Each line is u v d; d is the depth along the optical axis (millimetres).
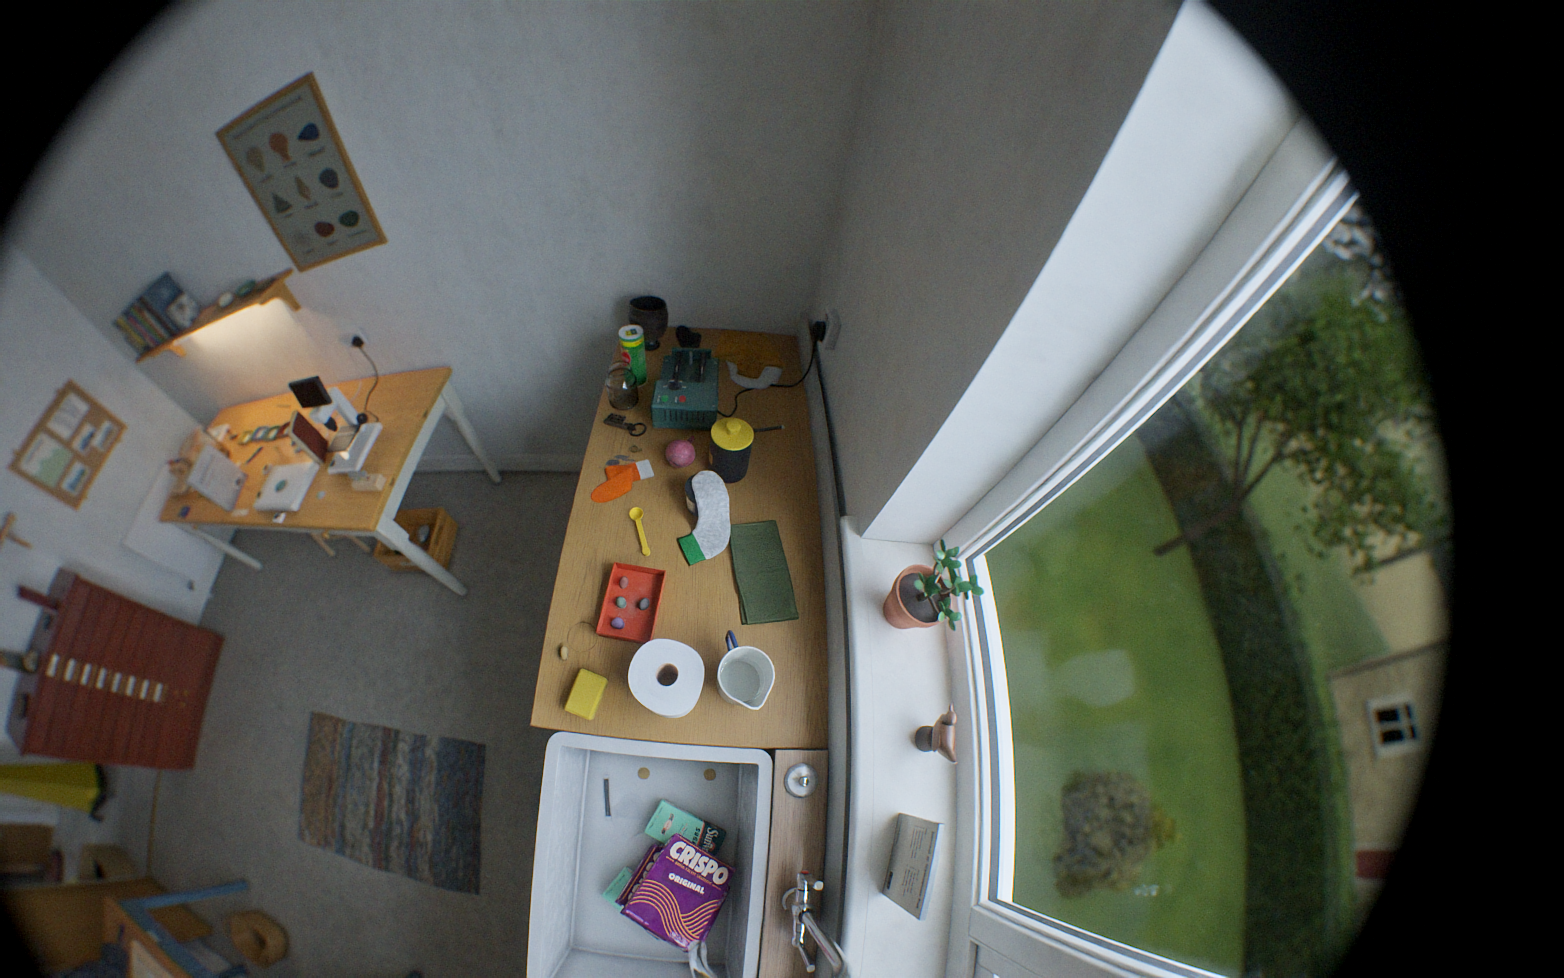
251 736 1459
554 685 796
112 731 867
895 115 442
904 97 397
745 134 700
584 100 623
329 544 1947
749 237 973
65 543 799
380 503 1155
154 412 1252
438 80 516
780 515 959
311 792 1379
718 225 947
